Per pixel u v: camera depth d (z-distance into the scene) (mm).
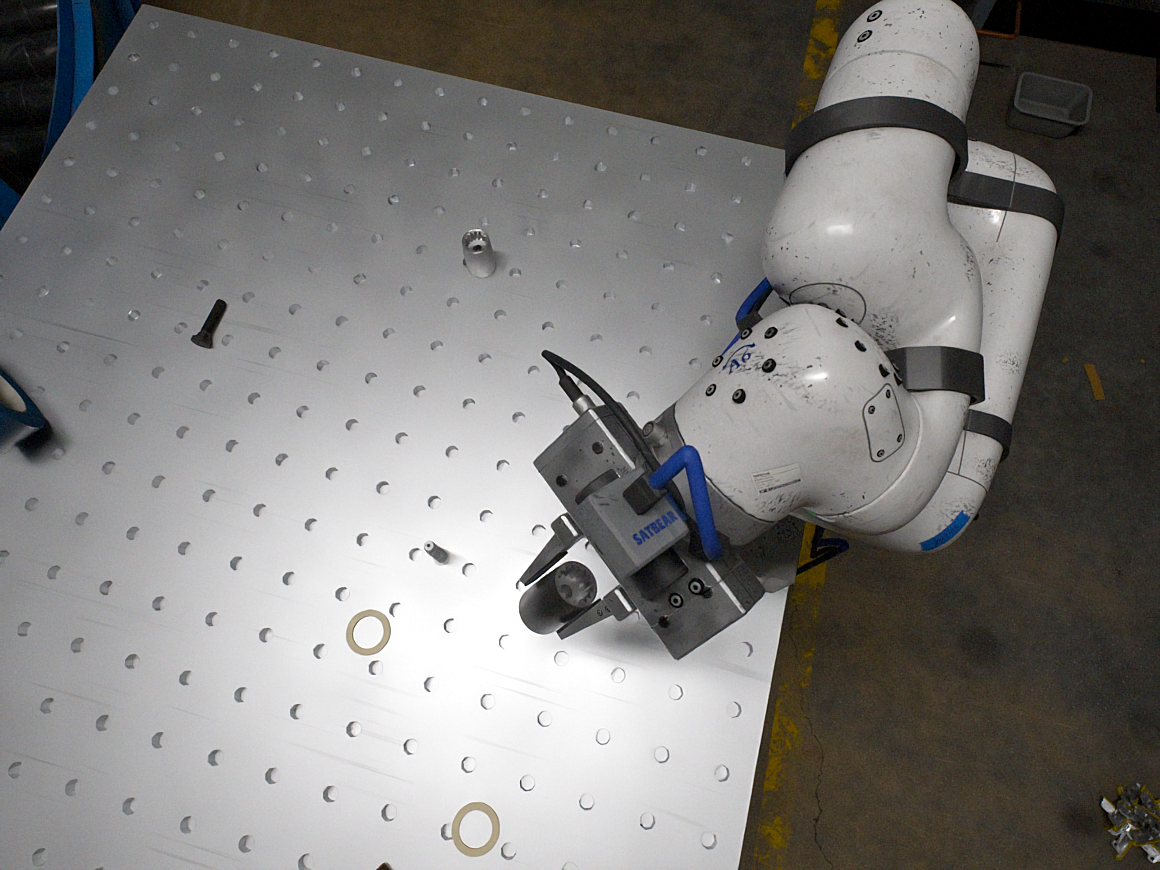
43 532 692
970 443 420
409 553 686
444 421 727
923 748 1470
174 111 853
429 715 638
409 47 2065
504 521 694
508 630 661
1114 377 1731
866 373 312
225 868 601
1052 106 1985
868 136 365
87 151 834
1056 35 2071
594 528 308
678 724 635
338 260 788
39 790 620
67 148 836
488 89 863
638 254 790
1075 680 1512
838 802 1438
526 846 605
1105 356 1749
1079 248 1846
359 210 808
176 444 720
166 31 892
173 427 726
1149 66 2034
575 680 647
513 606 668
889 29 396
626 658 653
